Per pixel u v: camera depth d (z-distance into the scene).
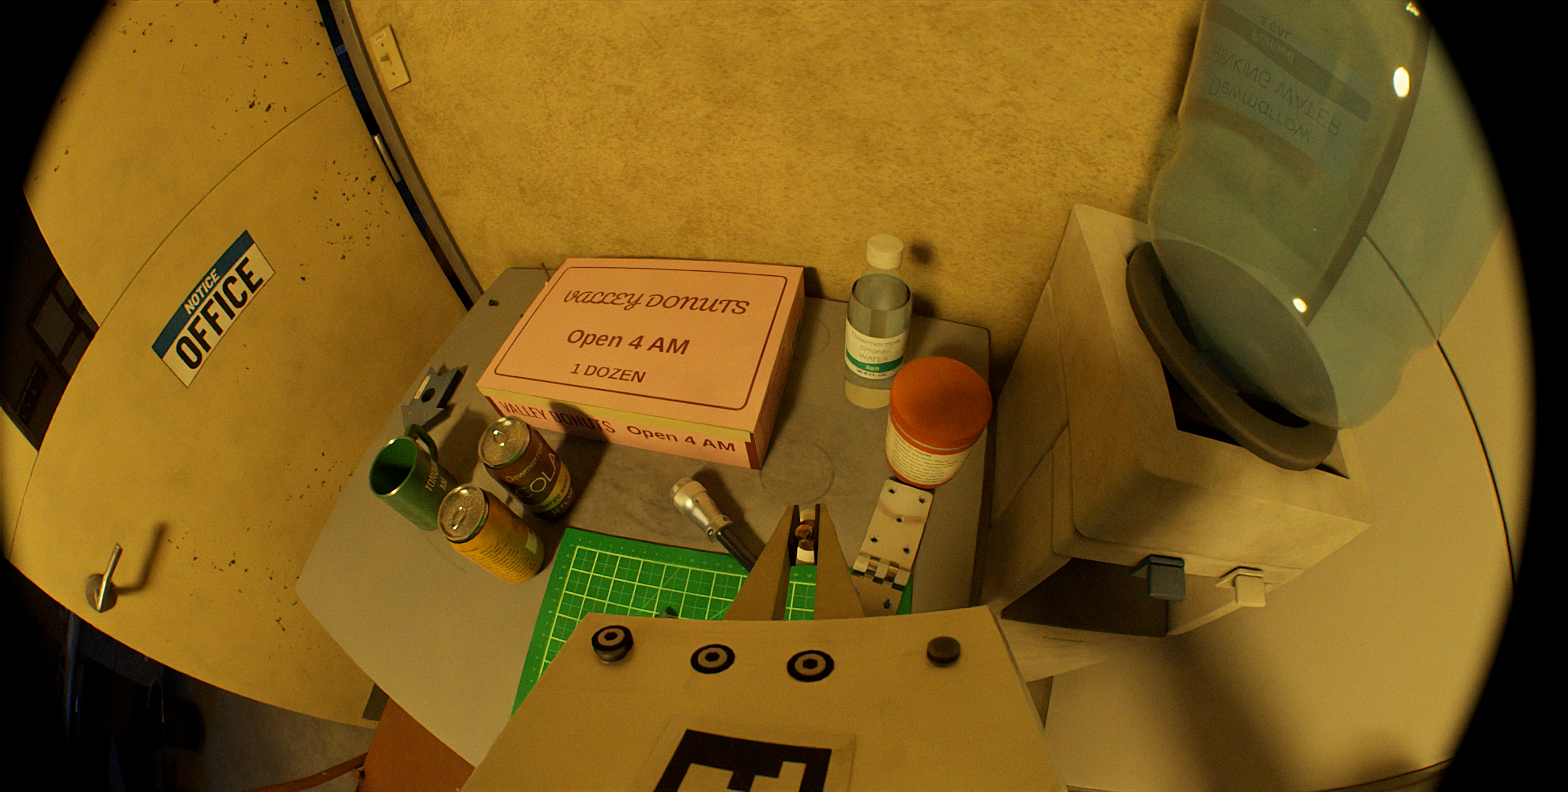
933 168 0.466
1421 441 0.118
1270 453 0.197
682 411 0.471
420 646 0.404
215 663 0.352
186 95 0.192
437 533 0.491
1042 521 0.367
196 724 0.645
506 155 0.609
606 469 0.528
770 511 0.481
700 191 0.589
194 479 0.365
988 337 0.595
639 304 0.577
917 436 0.402
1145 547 0.283
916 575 0.425
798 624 0.088
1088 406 0.315
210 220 0.329
